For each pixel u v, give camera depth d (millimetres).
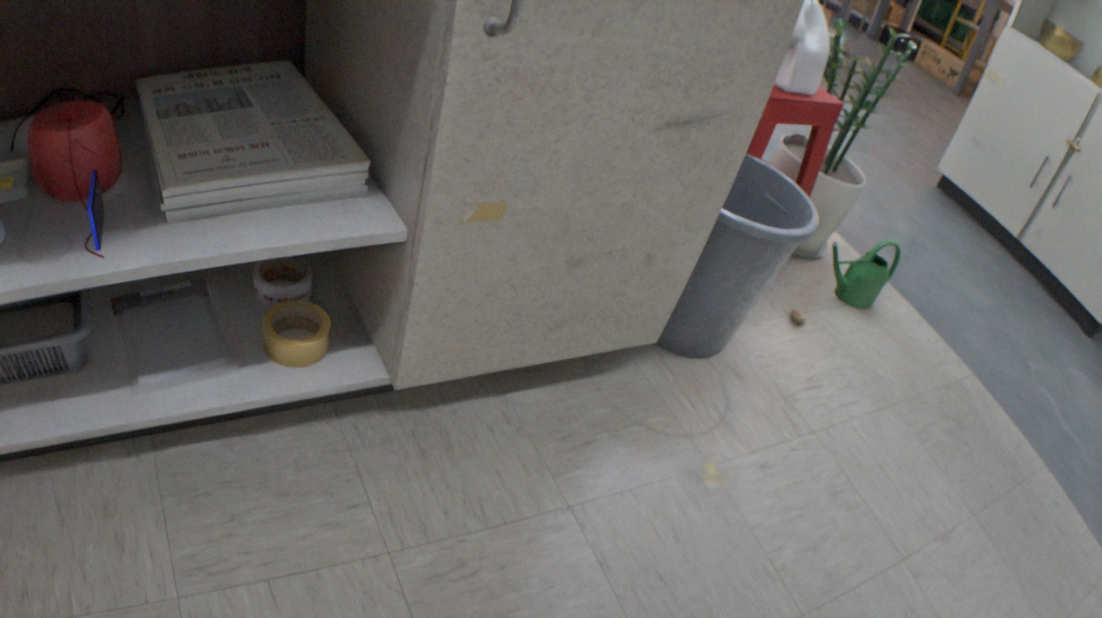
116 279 788
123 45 1032
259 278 1105
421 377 1015
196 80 1028
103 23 994
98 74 1059
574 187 797
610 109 715
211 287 1165
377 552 938
